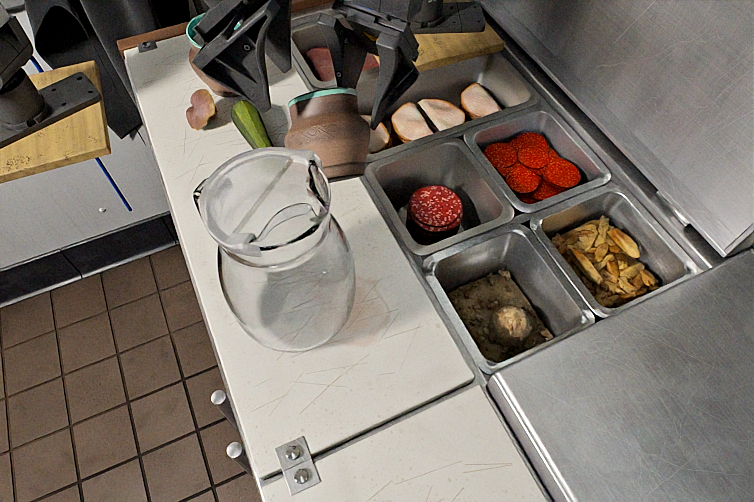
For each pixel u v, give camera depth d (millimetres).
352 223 674
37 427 1435
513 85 882
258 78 513
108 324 1601
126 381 1505
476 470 514
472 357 596
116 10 1016
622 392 519
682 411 508
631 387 521
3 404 1469
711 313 565
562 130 805
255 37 475
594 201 741
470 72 944
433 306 611
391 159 771
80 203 1487
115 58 1072
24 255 1546
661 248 702
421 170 807
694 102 671
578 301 645
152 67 840
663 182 708
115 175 1465
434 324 598
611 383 524
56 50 1112
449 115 889
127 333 1585
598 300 689
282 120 775
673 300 573
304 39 958
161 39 884
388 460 519
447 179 838
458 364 573
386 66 534
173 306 1633
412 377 565
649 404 512
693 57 657
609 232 734
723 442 492
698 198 700
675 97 692
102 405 1468
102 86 1234
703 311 566
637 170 742
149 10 1017
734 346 544
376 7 456
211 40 504
